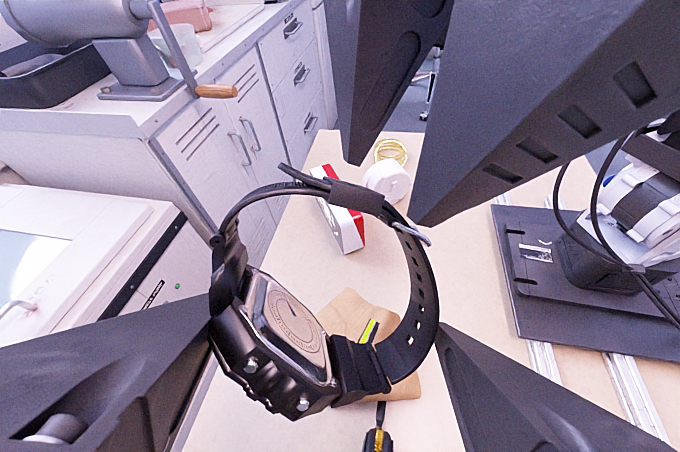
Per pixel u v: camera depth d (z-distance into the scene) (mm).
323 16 1575
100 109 604
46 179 781
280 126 1176
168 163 631
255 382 70
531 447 55
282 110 1186
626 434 58
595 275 333
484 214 496
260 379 70
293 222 521
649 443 57
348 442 305
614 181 280
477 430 72
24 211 644
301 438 310
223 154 825
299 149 1433
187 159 695
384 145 636
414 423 311
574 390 318
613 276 323
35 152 689
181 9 811
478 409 72
